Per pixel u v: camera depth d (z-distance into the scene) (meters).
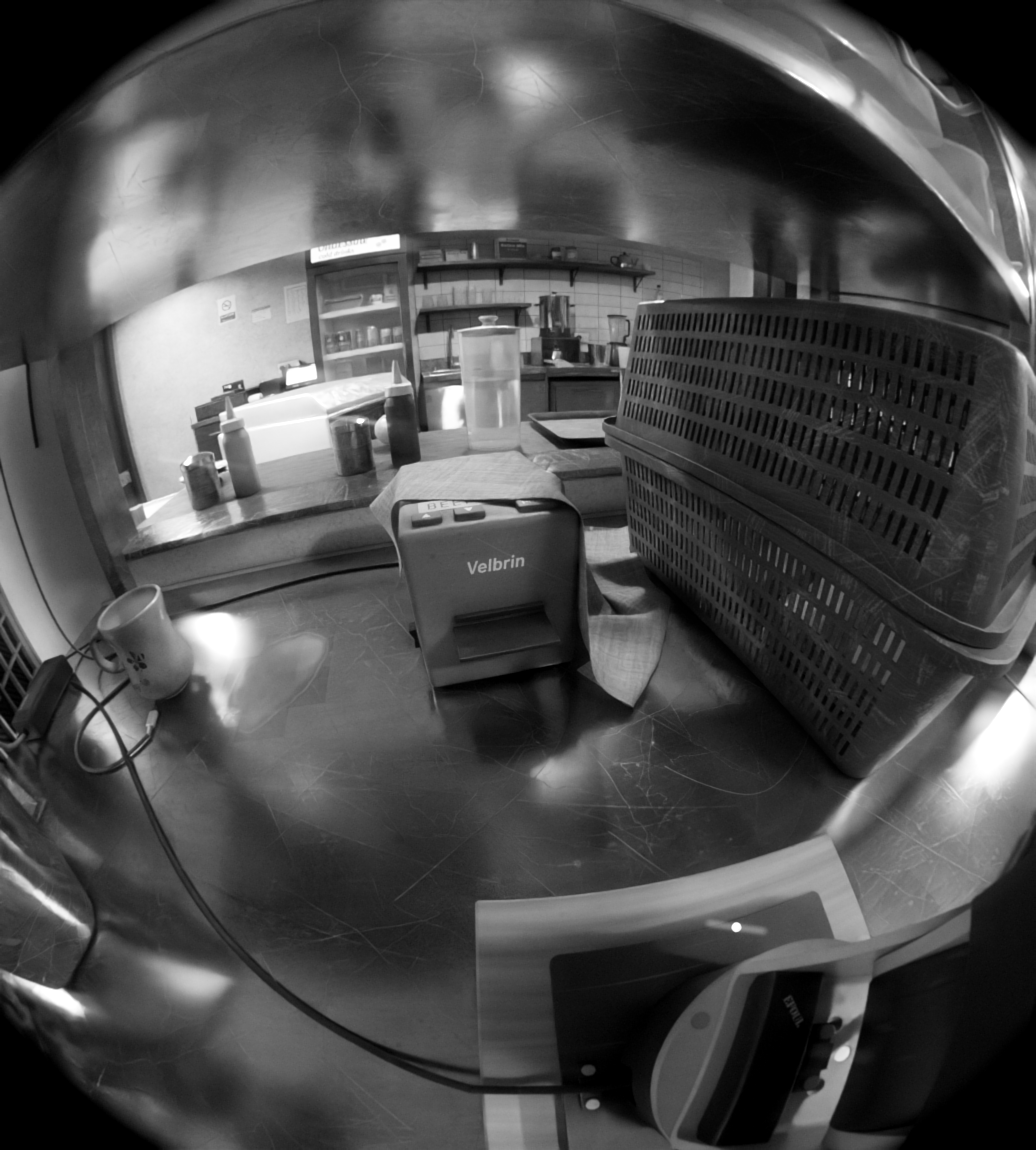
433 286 2.447
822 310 0.175
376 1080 0.090
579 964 0.136
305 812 0.230
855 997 0.056
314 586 0.470
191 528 0.484
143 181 0.063
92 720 0.262
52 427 0.289
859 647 0.274
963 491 0.120
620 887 0.193
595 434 0.818
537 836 0.224
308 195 0.171
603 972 0.131
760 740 0.270
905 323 0.126
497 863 0.209
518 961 0.148
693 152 0.136
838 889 0.151
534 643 0.279
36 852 0.085
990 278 0.106
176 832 0.195
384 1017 0.125
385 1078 0.092
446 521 0.265
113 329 1.693
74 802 0.181
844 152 0.078
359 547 0.546
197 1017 0.088
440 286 2.460
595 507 0.612
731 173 0.152
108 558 0.364
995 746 0.201
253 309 2.137
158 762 0.242
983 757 0.198
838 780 0.228
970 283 0.139
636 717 0.300
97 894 0.126
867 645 0.194
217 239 0.185
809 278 0.367
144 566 0.455
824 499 0.207
